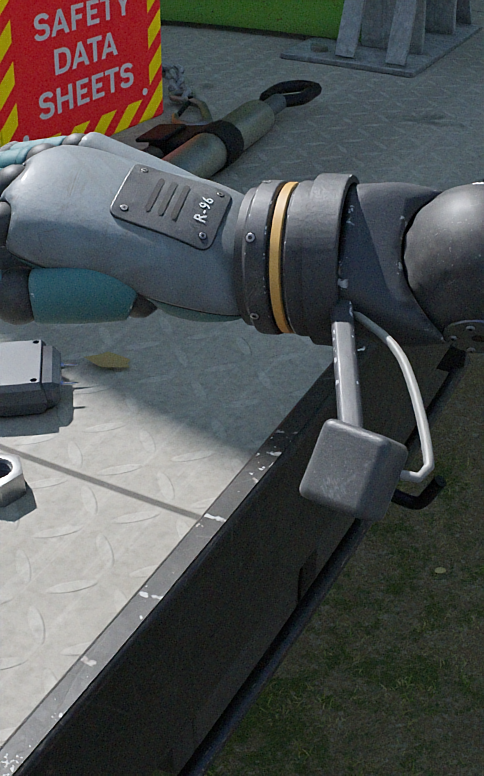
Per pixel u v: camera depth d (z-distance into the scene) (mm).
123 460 607
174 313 378
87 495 579
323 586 798
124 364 691
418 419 316
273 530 604
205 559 522
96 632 490
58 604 506
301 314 362
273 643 747
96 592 513
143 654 482
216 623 561
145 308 377
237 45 1445
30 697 453
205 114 1126
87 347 716
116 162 382
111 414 647
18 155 392
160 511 567
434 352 864
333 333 343
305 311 356
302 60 1362
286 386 672
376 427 754
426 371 855
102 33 1023
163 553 538
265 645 1200
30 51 947
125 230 362
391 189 365
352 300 352
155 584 501
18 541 546
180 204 371
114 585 518
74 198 365
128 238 362
